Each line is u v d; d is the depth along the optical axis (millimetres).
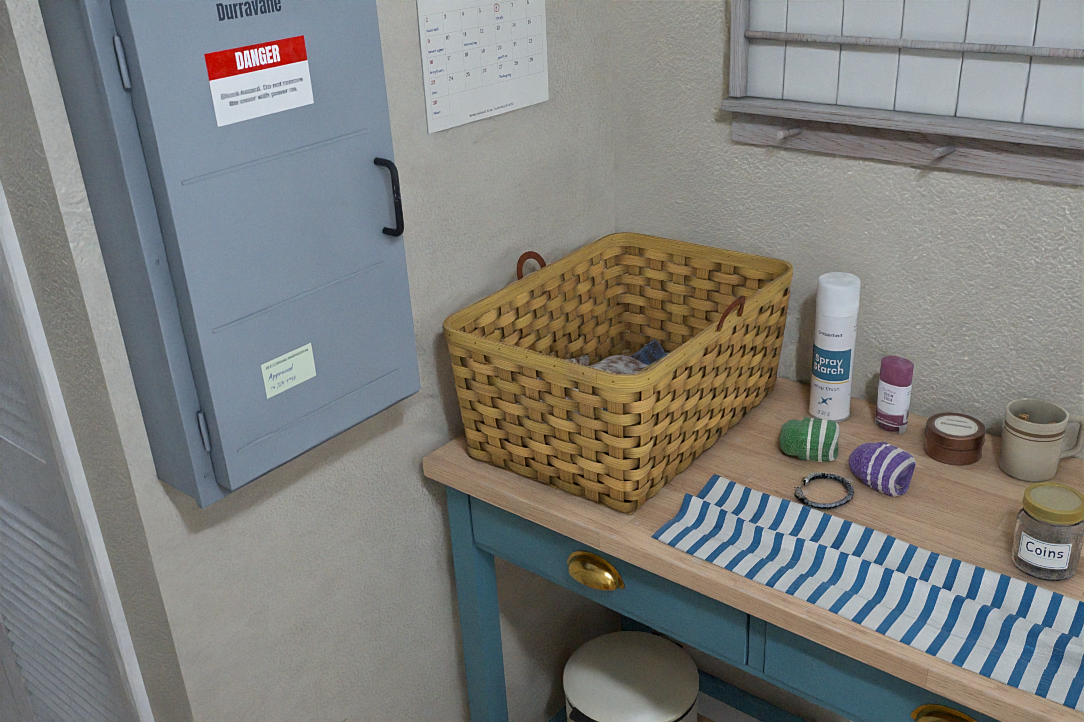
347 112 1239
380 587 1694
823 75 1589
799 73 1612
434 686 1873
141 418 1274
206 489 1250
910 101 1520
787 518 1432
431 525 1758
